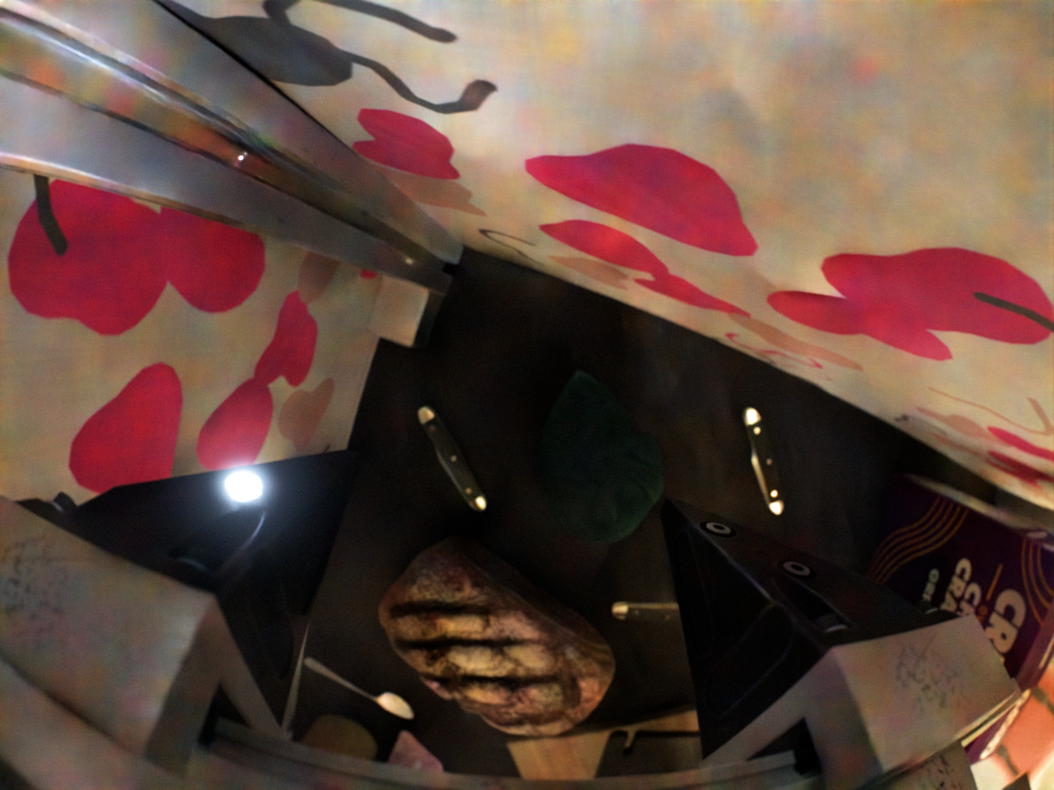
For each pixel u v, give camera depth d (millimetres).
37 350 82
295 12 58
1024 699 118
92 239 91
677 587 95
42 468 92
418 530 366
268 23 62
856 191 59
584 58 58
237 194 105
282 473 81
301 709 409
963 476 310
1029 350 62
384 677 389
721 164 75
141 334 127
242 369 197
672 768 347
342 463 95
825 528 331
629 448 308
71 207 79
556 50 58
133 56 51
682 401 334
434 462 358
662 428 338
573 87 68
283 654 63
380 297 312
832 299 118
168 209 118
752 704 58
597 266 232
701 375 331
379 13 57
